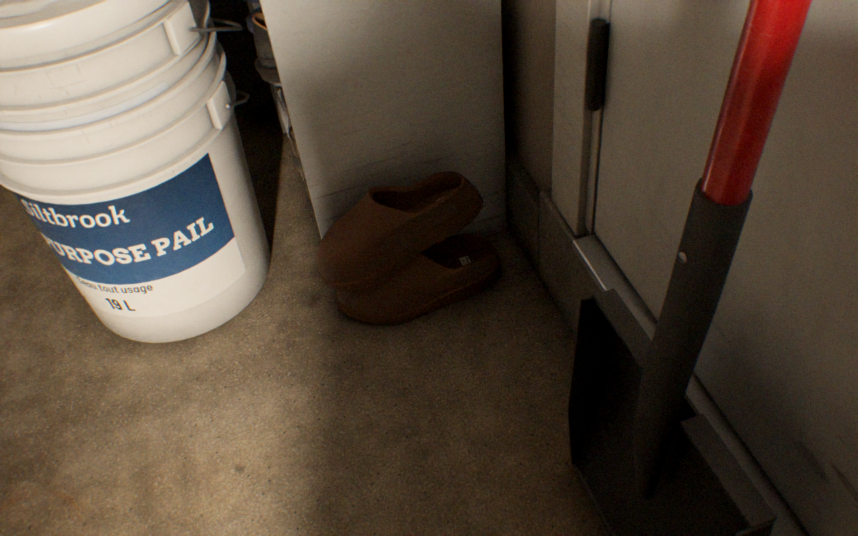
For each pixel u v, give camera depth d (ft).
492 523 2.887
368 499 2.994
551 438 3.110
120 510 3.048
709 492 2.134
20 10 2.532
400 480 3.038
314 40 2.946
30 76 2.573
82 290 3.490
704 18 1.946
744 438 2.365
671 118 2.238
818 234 1.764
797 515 2.198
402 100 3.246
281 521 2.961
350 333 3.565
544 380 3.303
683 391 1.985
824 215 1.726
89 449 3.252
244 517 2.985
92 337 3.677
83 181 2.888
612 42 2.452
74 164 2.828
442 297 3.569
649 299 2.736
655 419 2.059
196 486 3.092
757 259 2.025
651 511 2.520
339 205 3.504
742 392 2.297
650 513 2.529
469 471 3.040
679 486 2.309
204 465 3.155
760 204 1.943
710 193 1.568
